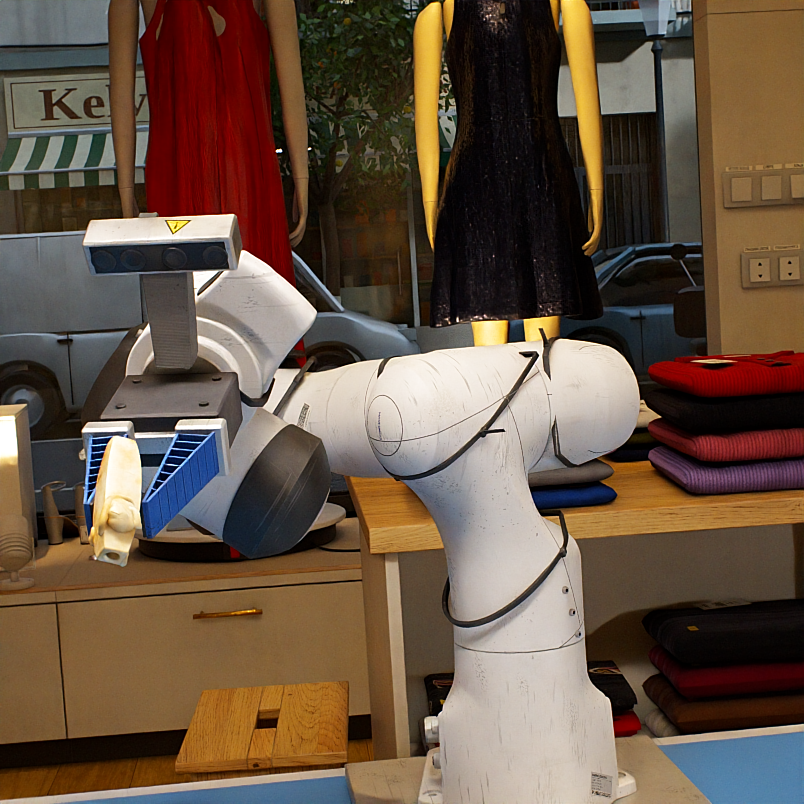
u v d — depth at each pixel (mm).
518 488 1244
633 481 2310
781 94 3852
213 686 3849
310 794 1422
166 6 4098
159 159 4122
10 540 3818
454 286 4322
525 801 1264
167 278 935
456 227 4305
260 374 996
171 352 948
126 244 919
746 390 2112
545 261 4248
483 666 1277
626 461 2543
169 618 3827
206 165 4079
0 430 4165
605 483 2307
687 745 1499
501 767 1272
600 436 1301
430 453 1211
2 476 4174
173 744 3910
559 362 1284
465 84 4293
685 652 2157
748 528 2411
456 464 1222
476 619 1277
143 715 3840
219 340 987
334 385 1439
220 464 899
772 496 2092
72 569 4063
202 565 4009
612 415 1302
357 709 3882
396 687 2068
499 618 1266
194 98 4065
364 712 3884
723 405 2127
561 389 1269
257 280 971
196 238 914
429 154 4402
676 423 2142
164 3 4101
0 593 3794
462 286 4299
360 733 3946
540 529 1258
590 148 4287
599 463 2098
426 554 2374
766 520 2070
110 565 4089
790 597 2425
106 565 4092
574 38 4260
